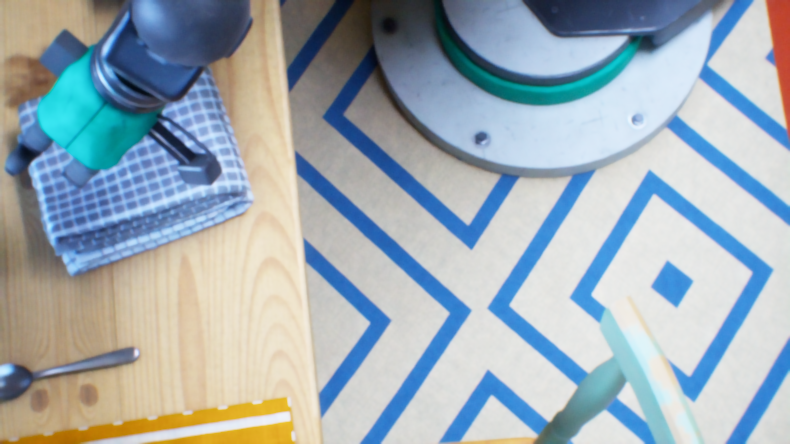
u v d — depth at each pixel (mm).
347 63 2192
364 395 2061
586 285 2089
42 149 1073
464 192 2133
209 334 1320
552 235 2110
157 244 1337
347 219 2129
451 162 2145
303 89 2184
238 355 1314
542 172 2107
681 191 2119
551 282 2092
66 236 1274
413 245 2115
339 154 2155
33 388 1314
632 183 2125
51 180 1302
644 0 2029
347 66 2191
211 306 1327
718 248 2095
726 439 2025
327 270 2110
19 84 1390
